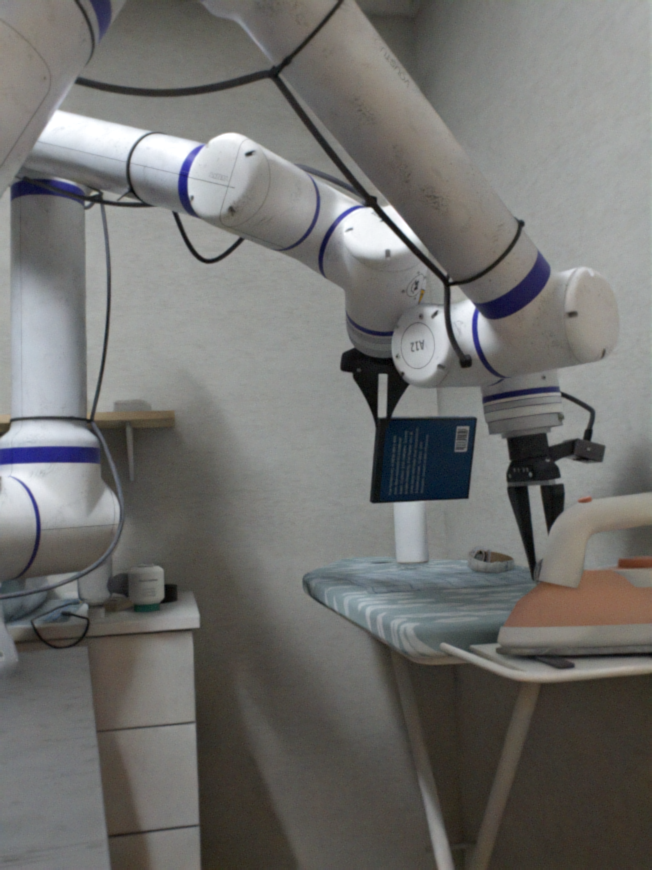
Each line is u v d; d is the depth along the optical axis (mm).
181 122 1975
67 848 525
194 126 1980
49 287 1268
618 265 1204
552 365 866
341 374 1991
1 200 1881
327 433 1972
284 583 1921
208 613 1883
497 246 793
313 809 1887
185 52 1992
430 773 1294
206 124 1986
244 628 1895
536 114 1449
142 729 1404
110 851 1377
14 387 1271
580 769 1367
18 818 581
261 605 1907
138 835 1388
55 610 1556
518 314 835
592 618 718
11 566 1164
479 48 1695
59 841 537
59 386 1263
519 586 1117
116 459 1877
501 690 1688
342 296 2009
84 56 694
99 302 1901
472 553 1340
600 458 1052
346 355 1114
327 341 1992
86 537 1260
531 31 1458
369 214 954
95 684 1397
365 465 1982
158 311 1924
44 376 1256
